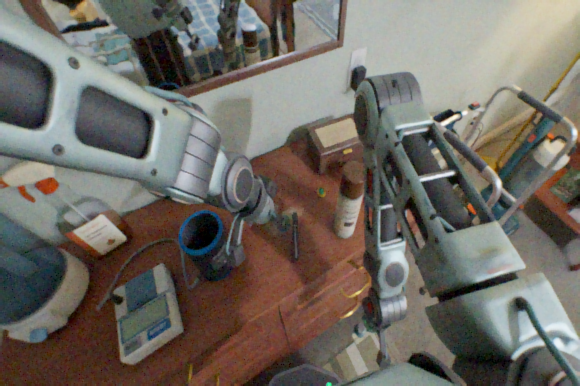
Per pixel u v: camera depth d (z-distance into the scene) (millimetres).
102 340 582
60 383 537
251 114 794
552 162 1119
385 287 461
